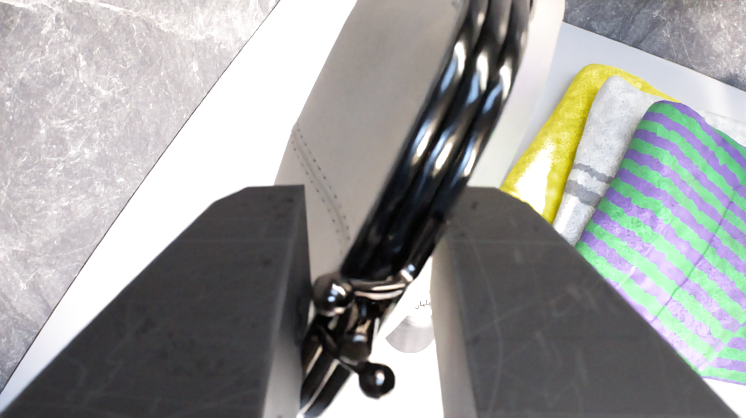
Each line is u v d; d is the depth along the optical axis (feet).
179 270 0.265
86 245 1.366
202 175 1.521
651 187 1.189
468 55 0.257
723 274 1.161
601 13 1.768
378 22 0.351
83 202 1.296
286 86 1.678
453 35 0.260
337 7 1.851
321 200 0.374
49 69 1.041
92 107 1.206
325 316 0.302
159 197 1.484
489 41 0.261
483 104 0.258
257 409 0.200
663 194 1.177
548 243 0.283
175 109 1.529
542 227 0.294
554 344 0.227
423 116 0.257
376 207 0.272
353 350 0.259
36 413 0.196
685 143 1.210
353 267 0.286
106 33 1.156
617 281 1.199
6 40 0.915
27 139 1.054
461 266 0.268
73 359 0.218
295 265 0.289
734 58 1.670
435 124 0.257
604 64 1.769
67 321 1.310
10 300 1.160
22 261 1.159
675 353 0.222
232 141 1.577
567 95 1.571
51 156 1.137
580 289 0.255
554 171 1.420
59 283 1.311
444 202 0.268
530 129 1.628
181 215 1.460
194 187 1.502
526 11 0.286
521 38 0.268
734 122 1.476
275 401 0.225
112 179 1.374
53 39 1.021
